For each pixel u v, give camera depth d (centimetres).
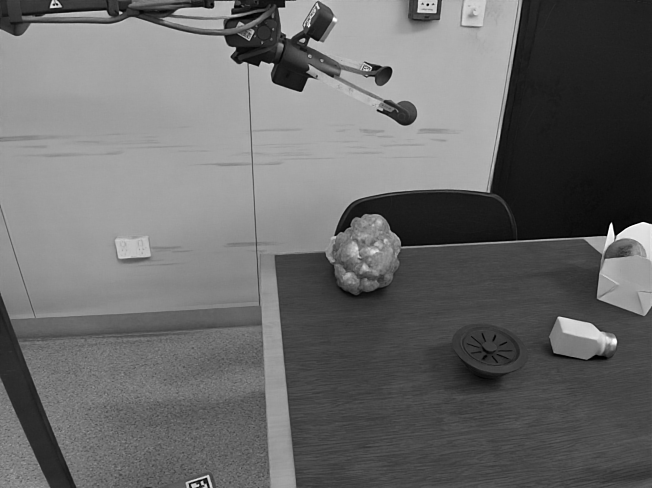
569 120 184.1
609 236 93.2
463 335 76.4
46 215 165.8
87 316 187.2
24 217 165.0
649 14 168.0
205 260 183.0
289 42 75.2
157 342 189.9
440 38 156.2
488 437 65.1
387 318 87.9
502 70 164.0
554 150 189.4
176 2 57.8
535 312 89.9
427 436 65.3
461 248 110.4
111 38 142.6
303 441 64.4
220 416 159.0
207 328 197.6
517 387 73.3
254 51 72.7
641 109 186.0
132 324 191.8
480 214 125.8
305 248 186.5
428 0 145.3
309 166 171.1
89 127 154.1
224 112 158.2
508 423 67.2
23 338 188.0
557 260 106.4
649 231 95.2
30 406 79.7
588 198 202.5
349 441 64.5
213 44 147.8
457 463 61.5
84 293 182.5
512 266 104.0
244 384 171.9
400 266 103.3
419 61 158.9
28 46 140.0
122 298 185.8
